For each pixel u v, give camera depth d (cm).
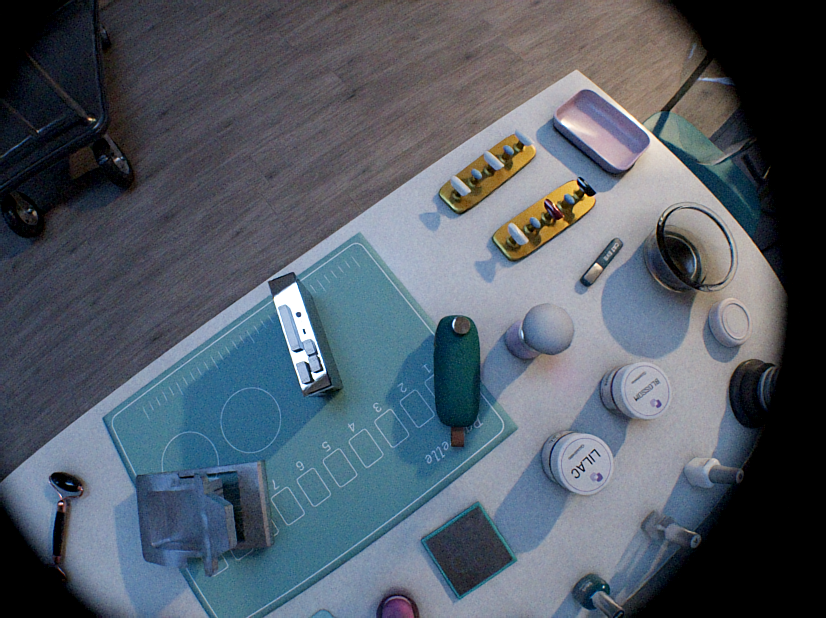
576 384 37.6
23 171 113.5
